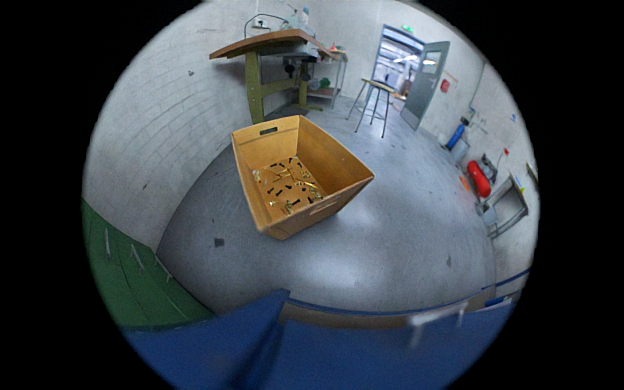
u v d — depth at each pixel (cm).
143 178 27.2
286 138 70.5
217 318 6.4
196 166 64.9
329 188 64.9
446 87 88.2
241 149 60.4
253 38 20.5
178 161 48.9
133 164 18.7
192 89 33.7
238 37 28.5
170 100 24.9
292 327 11.9
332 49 76.3
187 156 54.6
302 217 36.9
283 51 34.4
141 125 15.5
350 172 49.0
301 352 6.4
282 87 82.9
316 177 71.6
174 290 22.5
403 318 23.1
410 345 5.5
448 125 156.6
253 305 14.1
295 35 20.9
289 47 32.2
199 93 40.2
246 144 60.1
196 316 19.1
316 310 26.2
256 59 36.5
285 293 34.7
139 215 26.9
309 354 6.2
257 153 67.5
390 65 784.0
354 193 45.9
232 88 62.1
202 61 25.0
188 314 17.2
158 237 41.0
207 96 47.1
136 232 24.3
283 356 5.2
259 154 68.6
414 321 7.0
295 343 7.9
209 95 48.1
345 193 38.6
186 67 19.2
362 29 70.7
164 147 35.6
